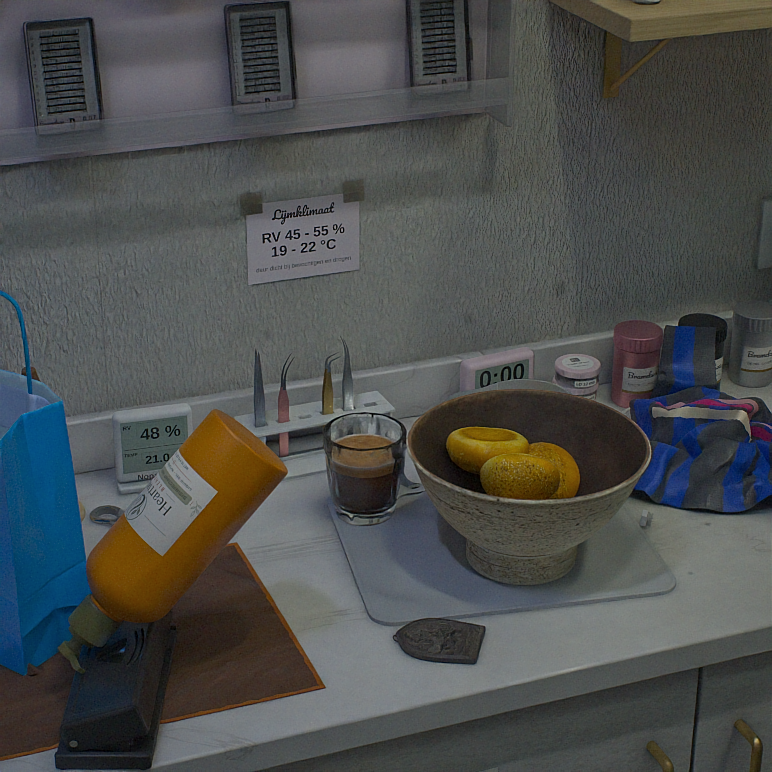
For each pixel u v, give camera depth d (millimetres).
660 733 1574
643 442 1598
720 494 1726
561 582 1605
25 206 1673
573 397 1676
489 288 1900
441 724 1461
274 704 1443
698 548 1669
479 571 1615
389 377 1880
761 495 1720
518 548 1551
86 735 1358
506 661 1500
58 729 1410
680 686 1559
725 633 1541
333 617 1559
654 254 1960
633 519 1708
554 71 1821
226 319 1800
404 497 1745
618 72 1843
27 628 1462
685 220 1957
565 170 1874
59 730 1360
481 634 1525
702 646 1534
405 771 1483
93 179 1687
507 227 1877
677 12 1648
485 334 1922
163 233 1736
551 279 1924
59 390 1764
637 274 1963
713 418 1799
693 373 1906
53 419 1444
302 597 1588
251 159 1738
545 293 1929
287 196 1768
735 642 1546
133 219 1718
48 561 1472
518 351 1886
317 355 1856
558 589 1594
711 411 1796
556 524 1518
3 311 1708
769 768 1644
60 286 1719
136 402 1801
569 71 1827
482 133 1820
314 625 1548
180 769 1382
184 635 1530
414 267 1855
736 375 1986
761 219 1987
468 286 1889
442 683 1471
